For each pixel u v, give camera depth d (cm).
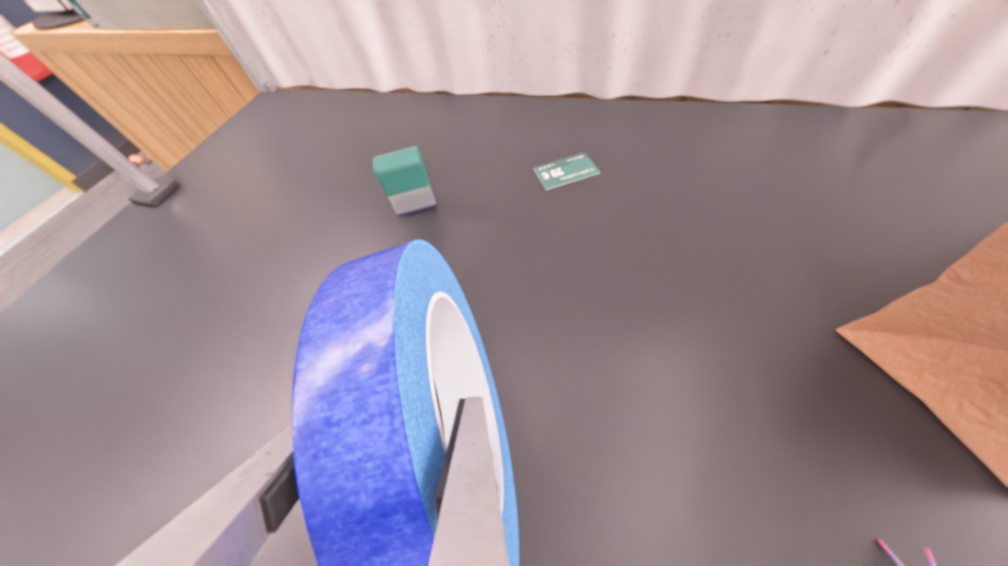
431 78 69.9
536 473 30.8
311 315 8.6
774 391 32.0
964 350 27.0
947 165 44.1
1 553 32.8
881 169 45.1
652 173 50.1
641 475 29.7
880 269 37.4
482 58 64.0
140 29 99.7
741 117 54.6
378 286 8.7
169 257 53.4
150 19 95.4
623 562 26.7
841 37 47.7
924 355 29.2
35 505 34.9
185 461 35.4
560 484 30.1
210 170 65.9
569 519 28.6
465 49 62.8
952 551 24.8
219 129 74.6
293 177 61.1
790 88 54.4
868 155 46.7
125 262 54.1
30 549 32.7
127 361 43.4
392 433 6.8
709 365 34.1
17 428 40.1
